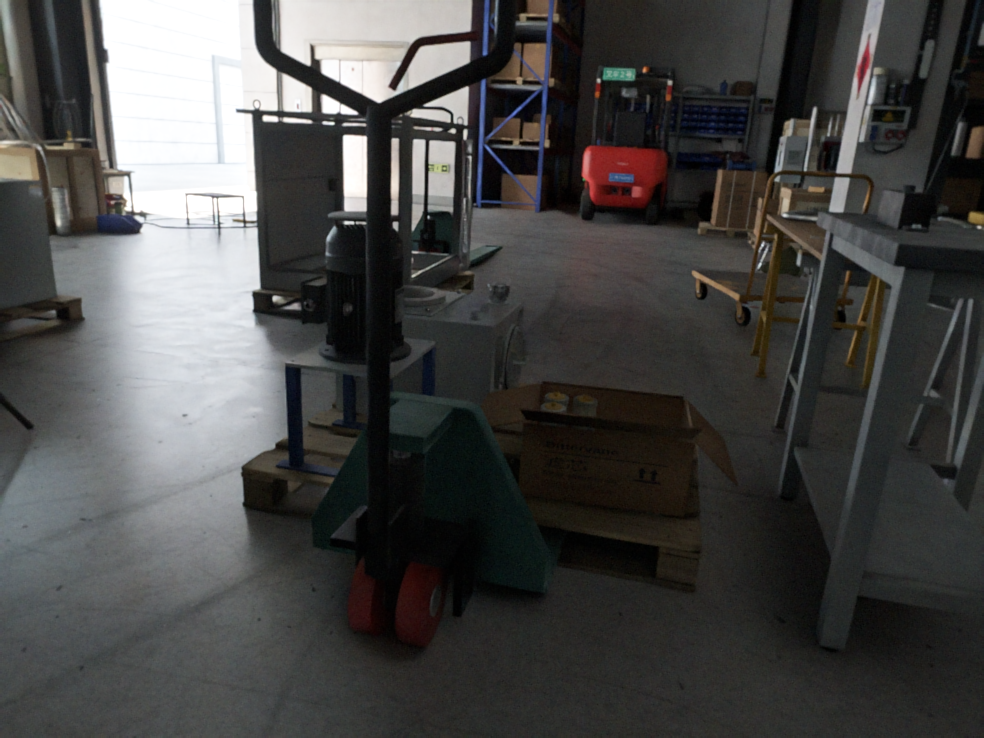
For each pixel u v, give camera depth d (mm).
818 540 1910
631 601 1606
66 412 2483
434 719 1247
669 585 1660
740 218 9132
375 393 1179
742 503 2093
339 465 1923
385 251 1112
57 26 7419
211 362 3106
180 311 3948
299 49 11456
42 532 1749
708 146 13348
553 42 12321
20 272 3388
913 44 5416
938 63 5410
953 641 1529
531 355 3475
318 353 1884
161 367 3005
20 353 3086
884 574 1440
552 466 1773
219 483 2041
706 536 1899
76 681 1288
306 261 4604
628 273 6017
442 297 2329
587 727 1247
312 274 3975
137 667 1329
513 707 1283
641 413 2019
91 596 1522
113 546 1707
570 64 13560
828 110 12683
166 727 1199
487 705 1284
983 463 2477
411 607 1343
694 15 12800
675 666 1408
